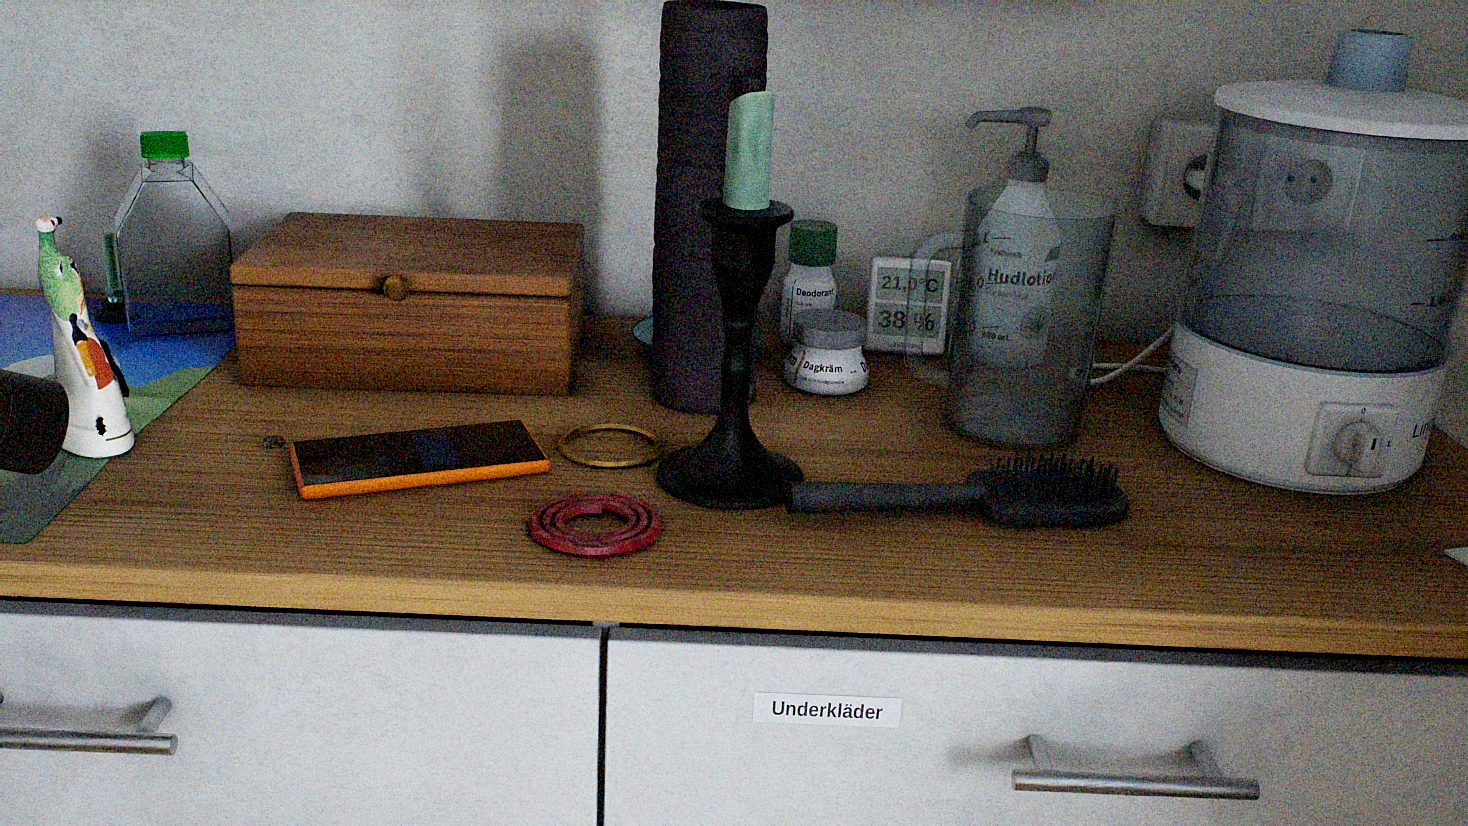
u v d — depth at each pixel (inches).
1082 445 37.63
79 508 31.05
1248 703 30.55
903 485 32.59
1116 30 43.52
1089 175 45.29
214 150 45.00
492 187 45.46
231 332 42.77
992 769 31.23
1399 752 31.04
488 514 31.81
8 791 31.49
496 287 37.79
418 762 31.17
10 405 26.78
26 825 31.85
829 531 31.87
